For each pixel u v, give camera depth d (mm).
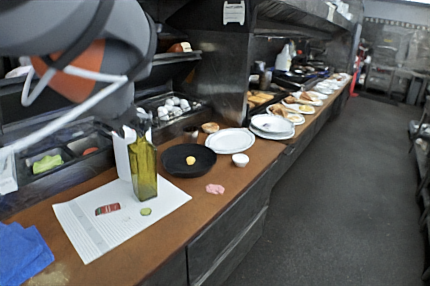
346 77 3097
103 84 288
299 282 1330
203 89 1355
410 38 5550
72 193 735
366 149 3056
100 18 172
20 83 590
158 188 805
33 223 591
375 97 5917
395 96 5841
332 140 3265
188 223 670
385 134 3591
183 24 1285
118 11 199
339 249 1561
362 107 4926
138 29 246
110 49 269
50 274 461
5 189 571
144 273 508
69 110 1001
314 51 3627
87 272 487
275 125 1321
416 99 6024
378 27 6054
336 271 1392
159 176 870
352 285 1288
